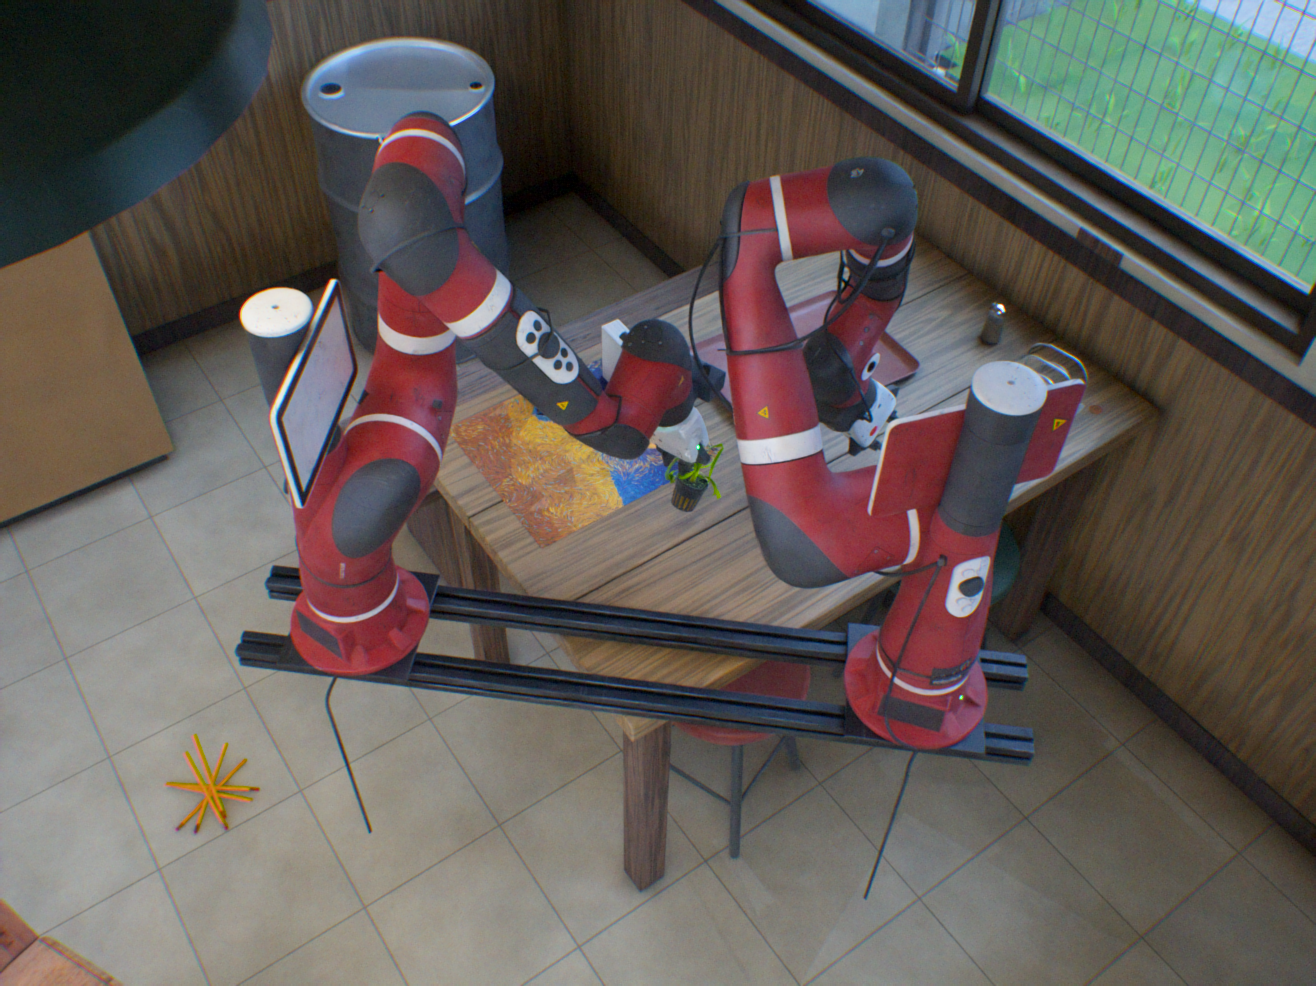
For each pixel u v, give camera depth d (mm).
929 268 2534
